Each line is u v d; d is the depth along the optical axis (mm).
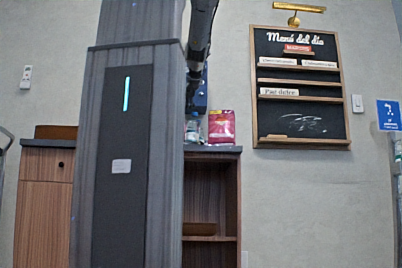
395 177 2016
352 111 2287
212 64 2316
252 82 2278
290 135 2212
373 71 2379
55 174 1633
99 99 992
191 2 1382
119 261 867
